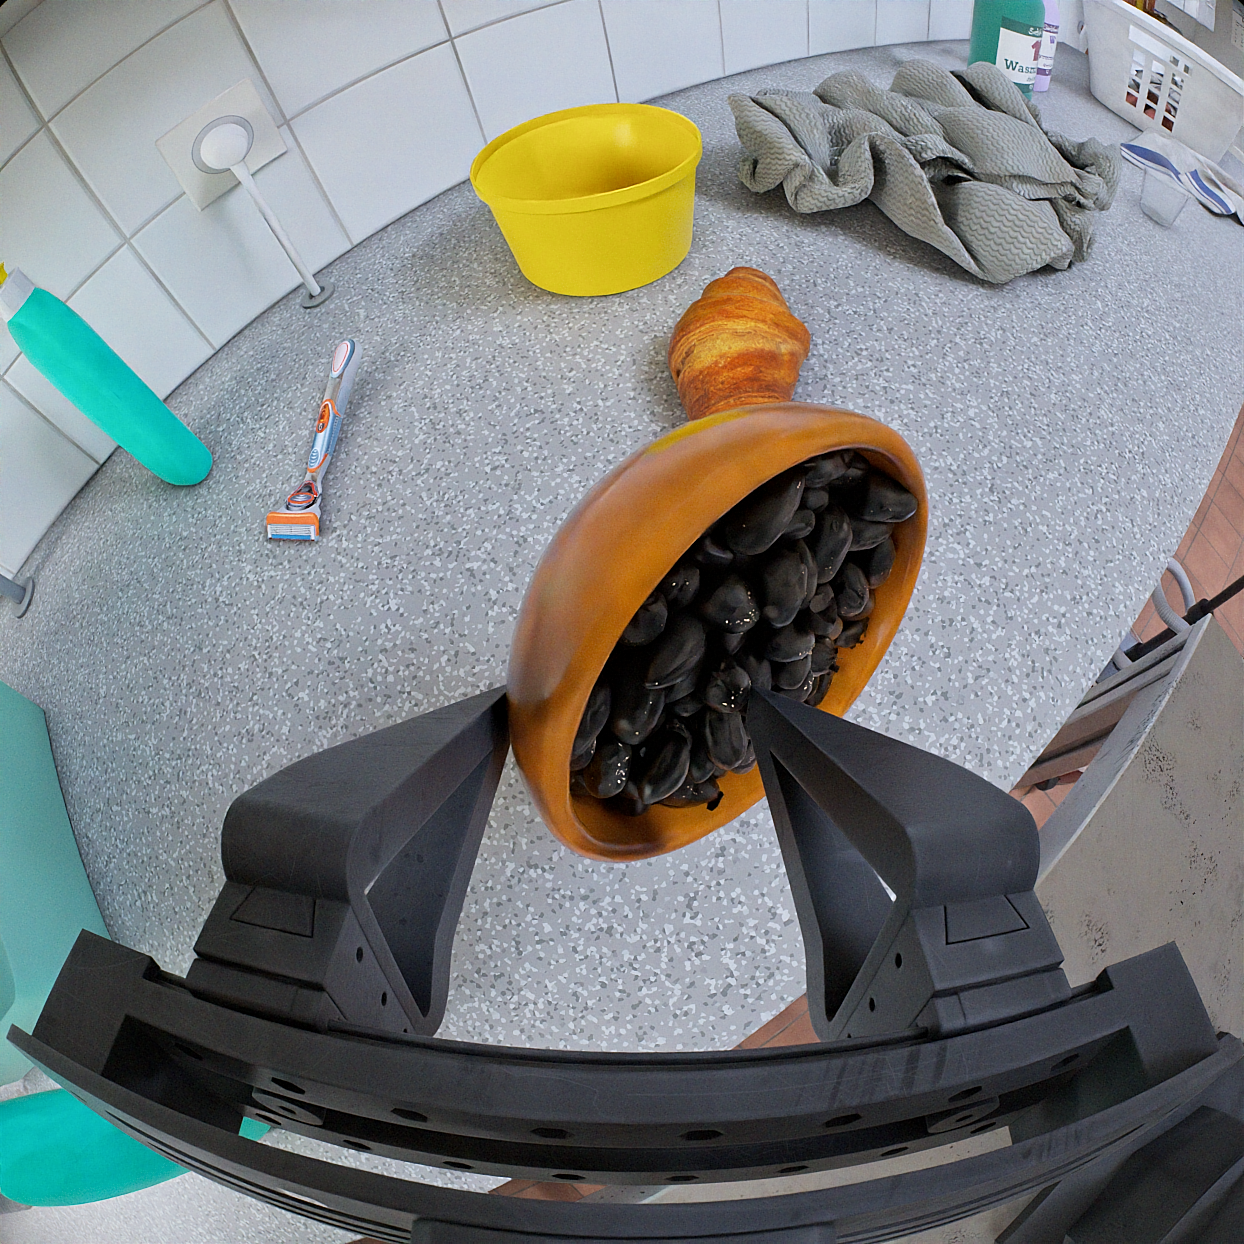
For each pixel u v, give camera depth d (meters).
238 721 0.324
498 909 0.275
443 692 0.313
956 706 0.277
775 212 0.408
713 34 0.454
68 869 0.284
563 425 0.358
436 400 0.379
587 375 0.369
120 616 0.366
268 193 0.366
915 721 0.278
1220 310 0.341
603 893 0.272
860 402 0.339
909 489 0.139
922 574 0.301
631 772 0.146
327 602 0.340
